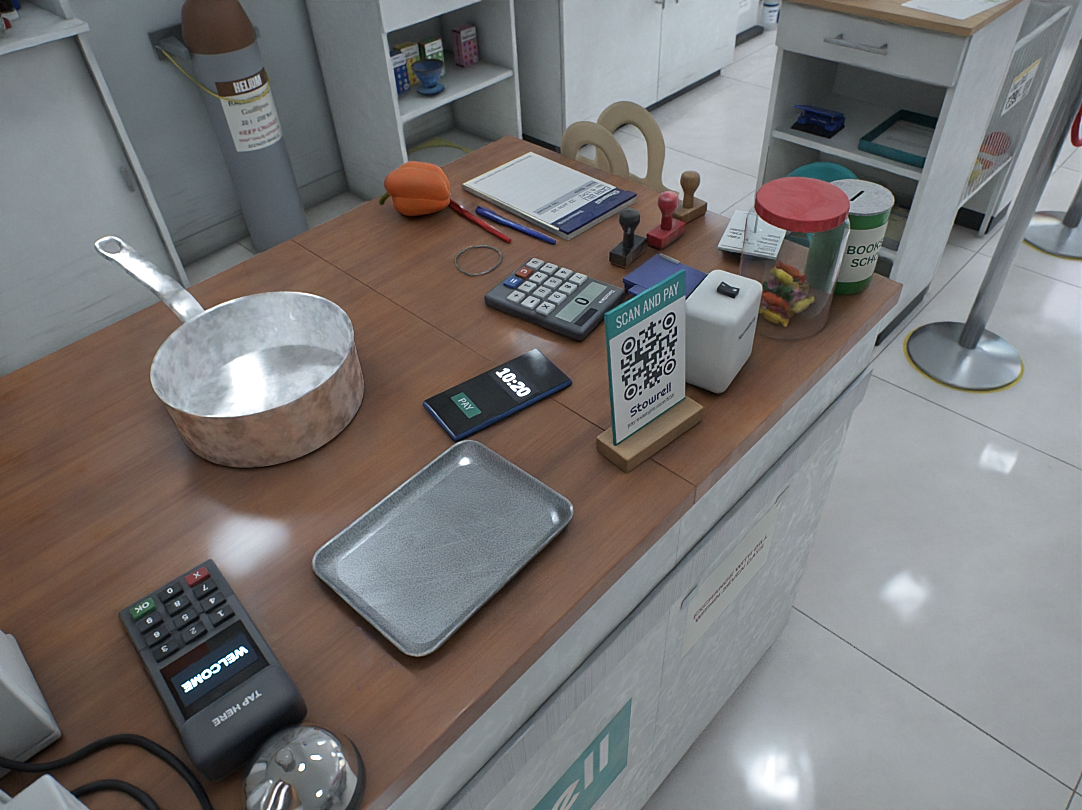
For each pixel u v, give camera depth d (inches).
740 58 157.27
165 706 23.64
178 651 23.81
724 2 137.51
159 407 33.67
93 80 79.81
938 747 56.23
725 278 31.81
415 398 33.40
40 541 28.53
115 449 31.89
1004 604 64.47
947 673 60.30
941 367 85.08
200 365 34.10
